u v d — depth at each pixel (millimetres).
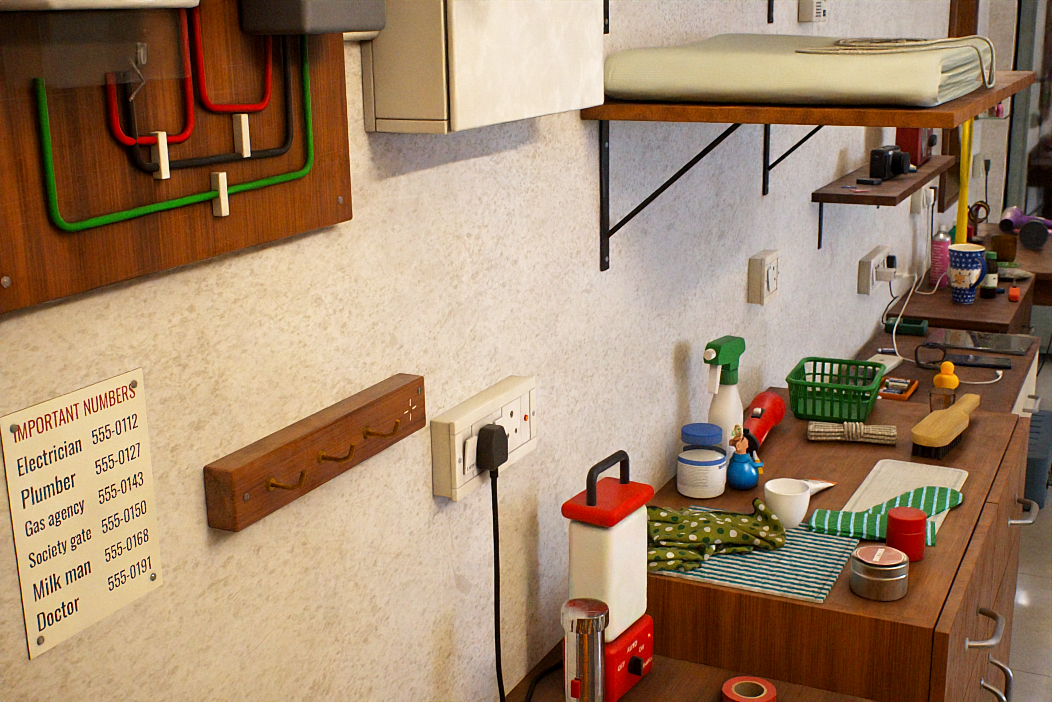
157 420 954
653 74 1547
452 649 1412
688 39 1895
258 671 1096
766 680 1568
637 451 1871
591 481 1465
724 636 1646
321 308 1128
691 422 2082
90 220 836
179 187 918
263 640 1099
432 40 1107
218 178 943
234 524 1003
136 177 879
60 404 864
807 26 2485
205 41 928
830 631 1579
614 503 1479
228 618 1052
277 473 1043
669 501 1926
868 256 3163
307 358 1116
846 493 1944
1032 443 4263
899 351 3181
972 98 1567
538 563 1596
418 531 1320
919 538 1693
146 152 885
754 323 2354
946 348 3200
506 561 1513
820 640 1588
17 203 790
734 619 1634
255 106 974
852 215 3005
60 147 816
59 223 813
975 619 1769
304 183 1051
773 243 2417
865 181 2738
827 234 2799
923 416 2296
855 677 1578
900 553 1615
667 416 1974
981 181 5741
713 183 2064
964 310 3502
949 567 1683
